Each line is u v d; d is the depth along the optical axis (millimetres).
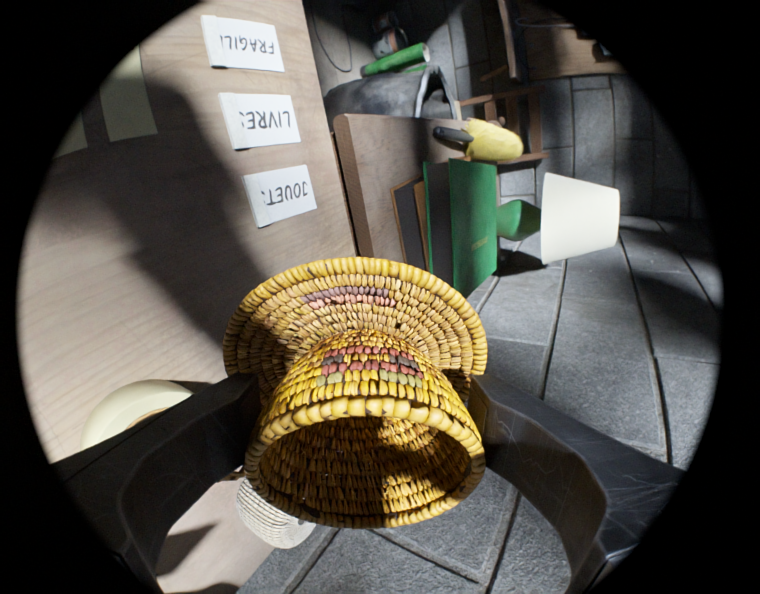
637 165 1331
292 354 138
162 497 71
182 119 229
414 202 456
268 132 298
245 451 102
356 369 92
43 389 169
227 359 132
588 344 630
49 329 172
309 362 103
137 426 78
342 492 132
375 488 134
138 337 223
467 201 498
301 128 333
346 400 82
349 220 459
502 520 364
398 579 323
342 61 1417
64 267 177
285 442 123
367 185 415
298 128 330
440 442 125
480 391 107
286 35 297
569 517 69
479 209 557
